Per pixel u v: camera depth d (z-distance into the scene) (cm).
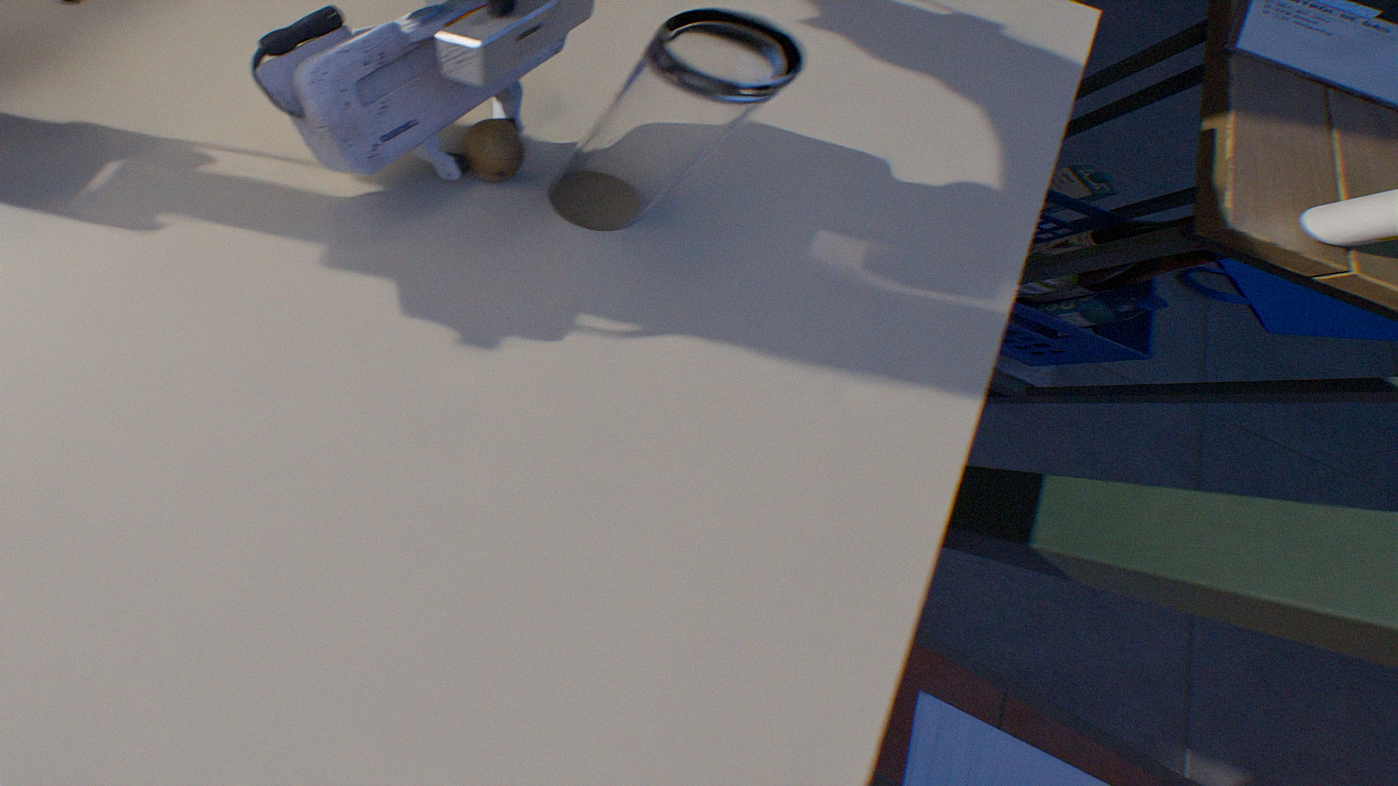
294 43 21.0
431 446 24.4
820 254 31.8
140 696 19.2
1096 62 181.6
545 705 19.9
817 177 35.0
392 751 19.0
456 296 28.5
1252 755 85.4
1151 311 83.4
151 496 22.5
